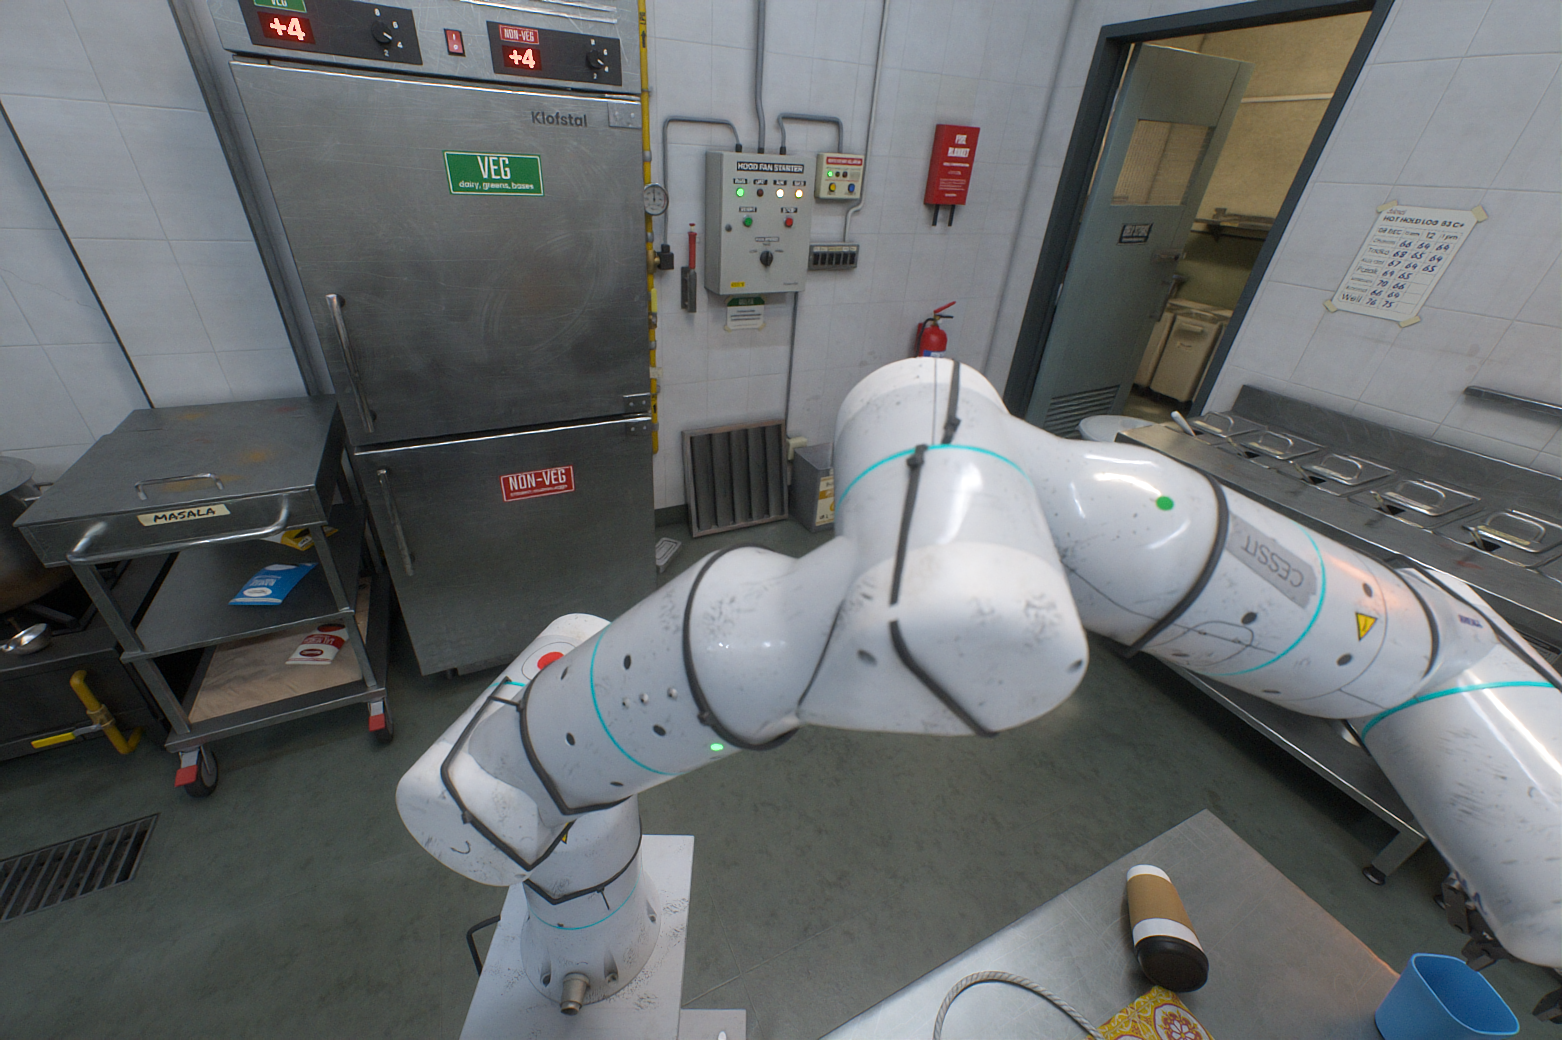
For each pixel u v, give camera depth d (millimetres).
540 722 383
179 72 1545
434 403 1553
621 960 679
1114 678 2269
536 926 648
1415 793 376
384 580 2229
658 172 2239
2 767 1754
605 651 354
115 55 1494
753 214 2293
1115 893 753
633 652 332
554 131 1389
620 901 639
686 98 2164
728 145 2297
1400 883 1680
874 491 281
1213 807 1834
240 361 1860
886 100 2470
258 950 1400
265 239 1826
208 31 1634
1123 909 738
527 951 694
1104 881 764
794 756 1908
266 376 1904
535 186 1423
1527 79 1625
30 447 1876
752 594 300
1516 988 1483
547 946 652
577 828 558
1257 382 2251
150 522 1367
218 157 1639
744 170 2204
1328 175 1989
